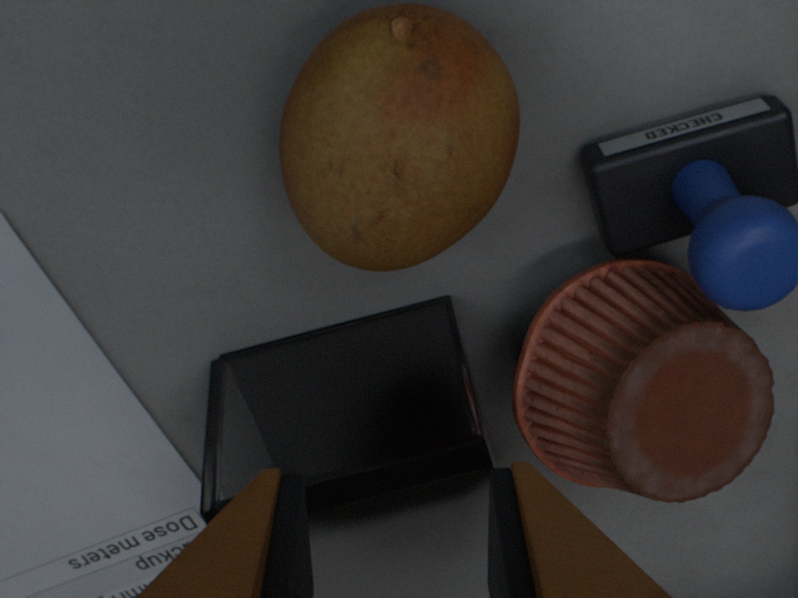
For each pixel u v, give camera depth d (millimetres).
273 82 288
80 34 268
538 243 339
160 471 369
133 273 318
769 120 304
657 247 347
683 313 300
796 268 278
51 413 344
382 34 243
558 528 85
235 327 338
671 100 313
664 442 305
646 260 327
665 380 298
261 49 281
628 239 323
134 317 328
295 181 262
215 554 80
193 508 382
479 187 263
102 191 299
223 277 325
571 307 315
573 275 349
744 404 312
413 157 247
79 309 323
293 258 326
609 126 316
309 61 253
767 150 310
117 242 310
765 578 471
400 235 266
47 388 337
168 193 303
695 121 309
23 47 266
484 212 277
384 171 249
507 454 395
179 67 279
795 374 395
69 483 364
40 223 301
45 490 364
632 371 292
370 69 241
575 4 289
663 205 317
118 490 371
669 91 311
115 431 354
